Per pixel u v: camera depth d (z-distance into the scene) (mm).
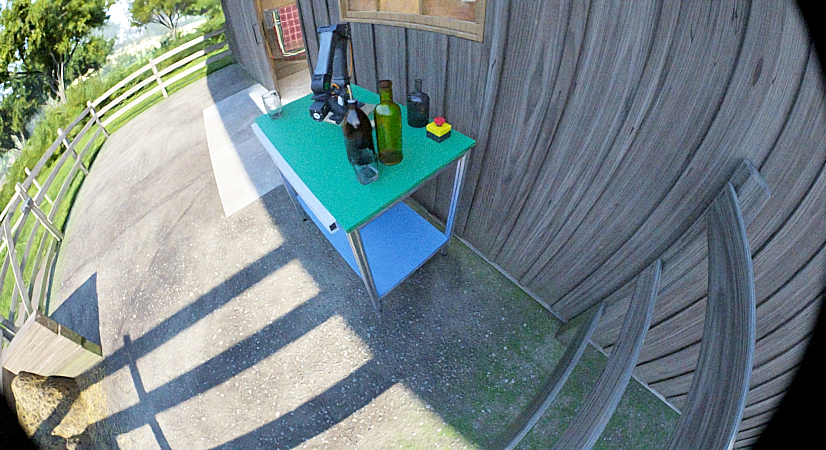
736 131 210
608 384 342
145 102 5329
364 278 953
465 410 885
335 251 1612
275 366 1061
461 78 976
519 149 934
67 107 4342
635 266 664
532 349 1066
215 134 2906
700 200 376
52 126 3570
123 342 916
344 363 1101
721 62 186
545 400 558
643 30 351
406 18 1031
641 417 528
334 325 1257
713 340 119
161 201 2019
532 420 513
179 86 5344
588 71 559
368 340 1196
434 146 914
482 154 1089
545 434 696
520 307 1257
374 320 1278
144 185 2248
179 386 840
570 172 787
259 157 2414
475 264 1493
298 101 1279
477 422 828
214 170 2321
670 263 448
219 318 1232
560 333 1046
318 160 889
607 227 734
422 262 1300
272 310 1308
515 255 1258
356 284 1442
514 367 1013
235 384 944
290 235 1711
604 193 698
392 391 990
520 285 1356
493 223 1286
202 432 665
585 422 293
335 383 1019
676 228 477
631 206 619
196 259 1541
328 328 1244
